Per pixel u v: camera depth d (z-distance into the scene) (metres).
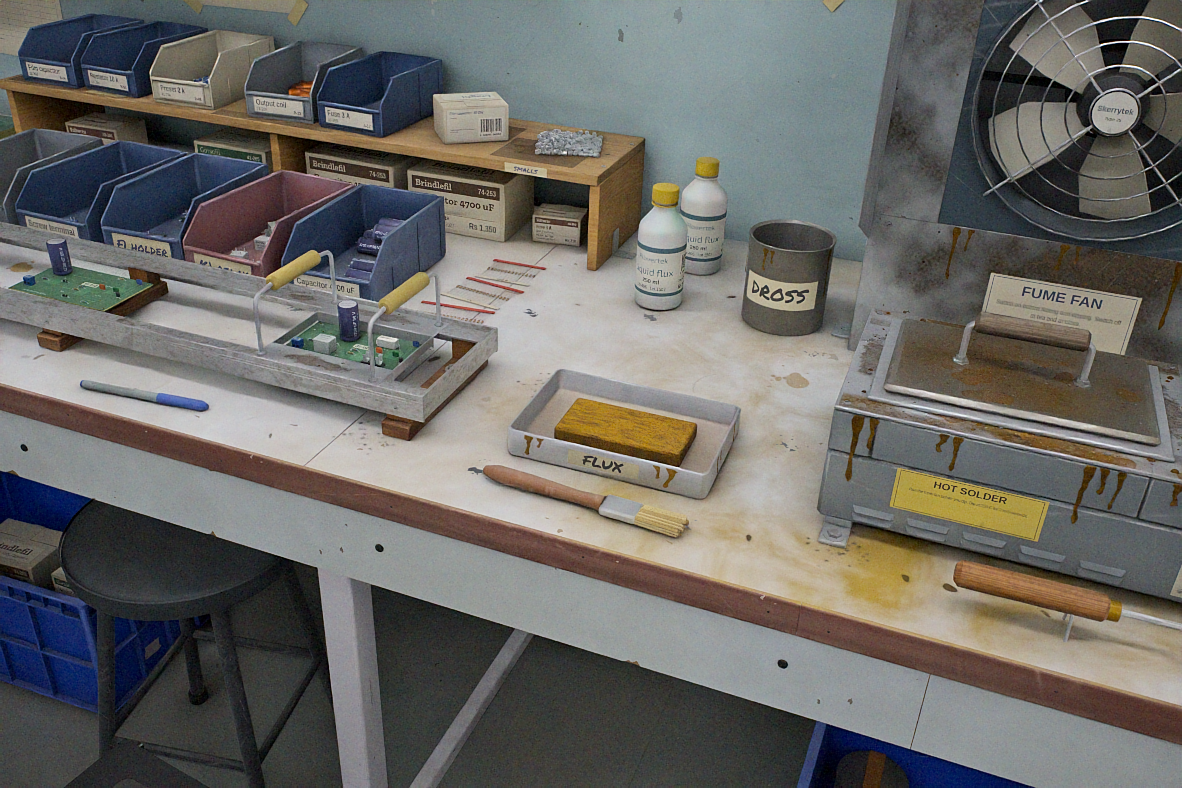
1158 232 1.066
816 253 1.228
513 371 1.179
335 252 1.413
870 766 1.564
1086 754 0.836
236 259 1.315
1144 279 1.094
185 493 1.101
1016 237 1.123
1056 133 1.087
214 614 1.369
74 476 1.158
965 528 0.895
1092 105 1.032
